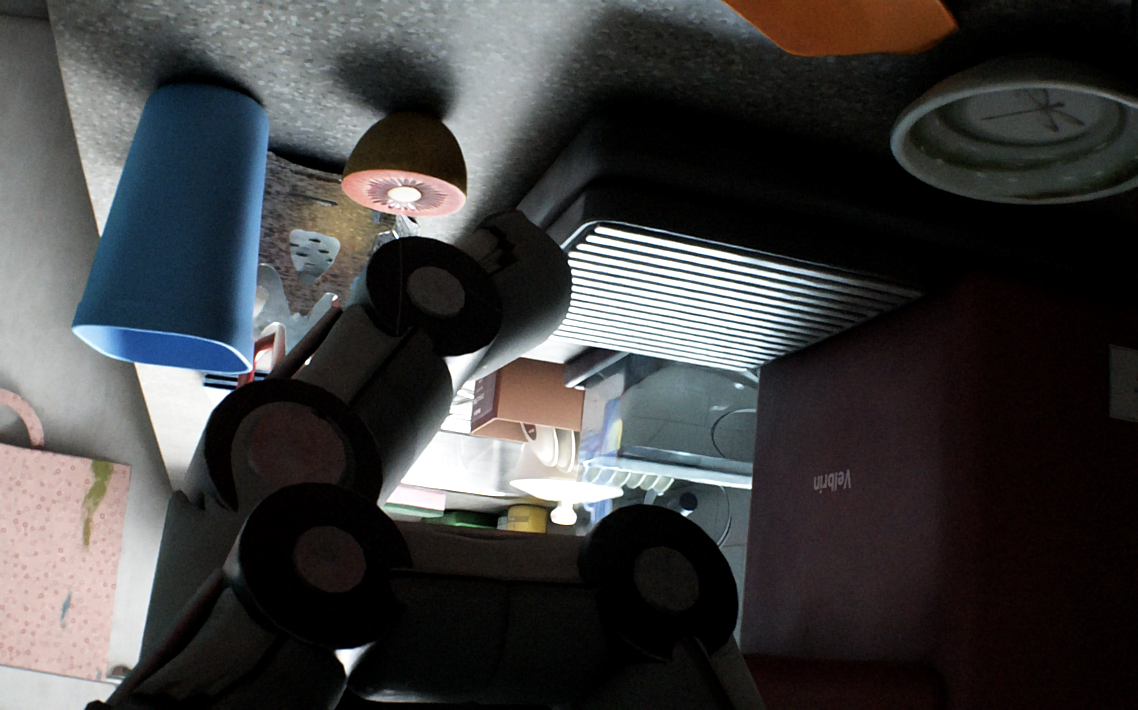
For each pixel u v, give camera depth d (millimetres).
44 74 2260
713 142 419
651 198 417
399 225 545
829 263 434
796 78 392
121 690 79
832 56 374
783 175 425
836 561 502
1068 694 425
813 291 462
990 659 417
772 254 429
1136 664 438
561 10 364
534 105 434
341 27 385
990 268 452
